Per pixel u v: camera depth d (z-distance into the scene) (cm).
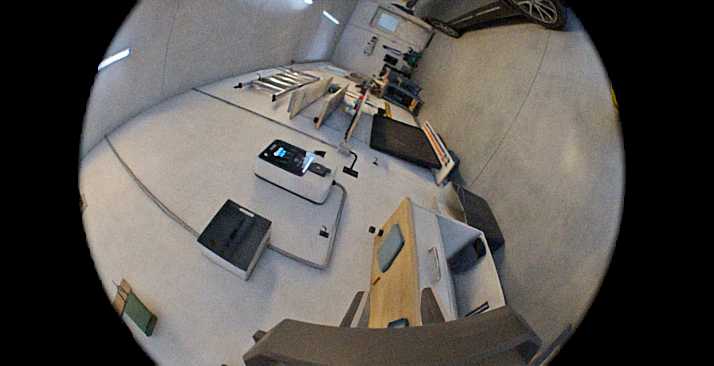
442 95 287.8
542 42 77.4
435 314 7.2
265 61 246.4
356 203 110.4
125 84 48.5
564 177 60.1
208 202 69.0
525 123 103.4
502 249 92.0
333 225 91.5
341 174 126.0
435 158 193.6
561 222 54.6
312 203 97.0
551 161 73.0
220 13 106.0
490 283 63.1
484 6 117.6
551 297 39.5
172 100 107.0
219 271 51.0
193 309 35.0
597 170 34.3
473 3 126.3
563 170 61.8
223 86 160.6
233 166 91.6
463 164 176.3
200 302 38.4
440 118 268.4
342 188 111.7
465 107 205.1
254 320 44.0
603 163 29.5
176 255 44.7
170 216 53.3
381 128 222.5
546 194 71.9
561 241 50.2
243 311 44.7
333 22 420.8
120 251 26.2
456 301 76.4
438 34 432.6
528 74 101.7
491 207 118.6
